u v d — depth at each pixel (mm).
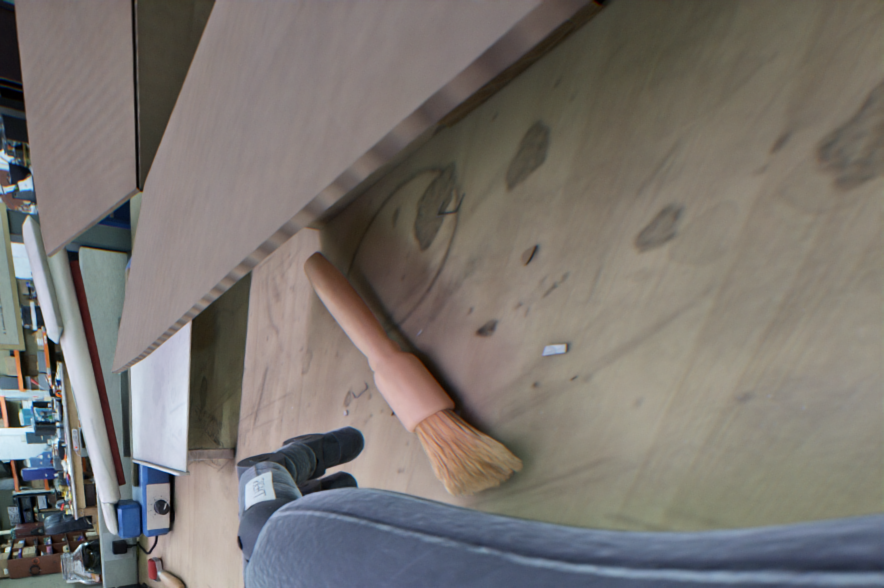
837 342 90
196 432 469
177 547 600
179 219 126
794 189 93
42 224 261
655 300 116
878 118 83
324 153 60
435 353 181
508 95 143
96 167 213
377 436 217
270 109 75
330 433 123
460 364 171
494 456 150
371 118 52
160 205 155
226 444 397
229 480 400
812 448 95
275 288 288
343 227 222
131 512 574
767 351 99
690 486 114
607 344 127
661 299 115
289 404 290
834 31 86
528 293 145
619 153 119
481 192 155
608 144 121
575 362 134
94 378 496
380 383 191
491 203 152
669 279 113
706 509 112
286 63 70
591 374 131
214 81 108
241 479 106
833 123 88
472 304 163
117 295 663
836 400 91
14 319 616
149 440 465
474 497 172
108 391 721
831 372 92
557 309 137
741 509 106
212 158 102
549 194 136
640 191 116
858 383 89
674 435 116
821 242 91
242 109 87
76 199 230
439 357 179
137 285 180
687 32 105
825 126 89
